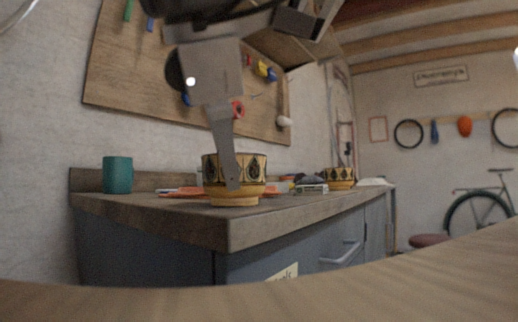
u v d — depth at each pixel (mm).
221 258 235
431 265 169
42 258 494
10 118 458
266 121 1383
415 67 2759
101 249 431
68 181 580
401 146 2765
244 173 295
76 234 554
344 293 144
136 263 337
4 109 445
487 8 1673
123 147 730
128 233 355
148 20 741
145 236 322
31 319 88
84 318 102
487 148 2217
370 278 164
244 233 229
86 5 615
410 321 99
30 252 471
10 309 90
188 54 179
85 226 500
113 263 393
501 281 114
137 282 336
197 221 240
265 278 281
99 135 666
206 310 128
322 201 394
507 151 2071
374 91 3082
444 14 1919
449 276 142
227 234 217
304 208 336
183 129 937
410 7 1764
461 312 95
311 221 353
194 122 959
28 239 473
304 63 1550
